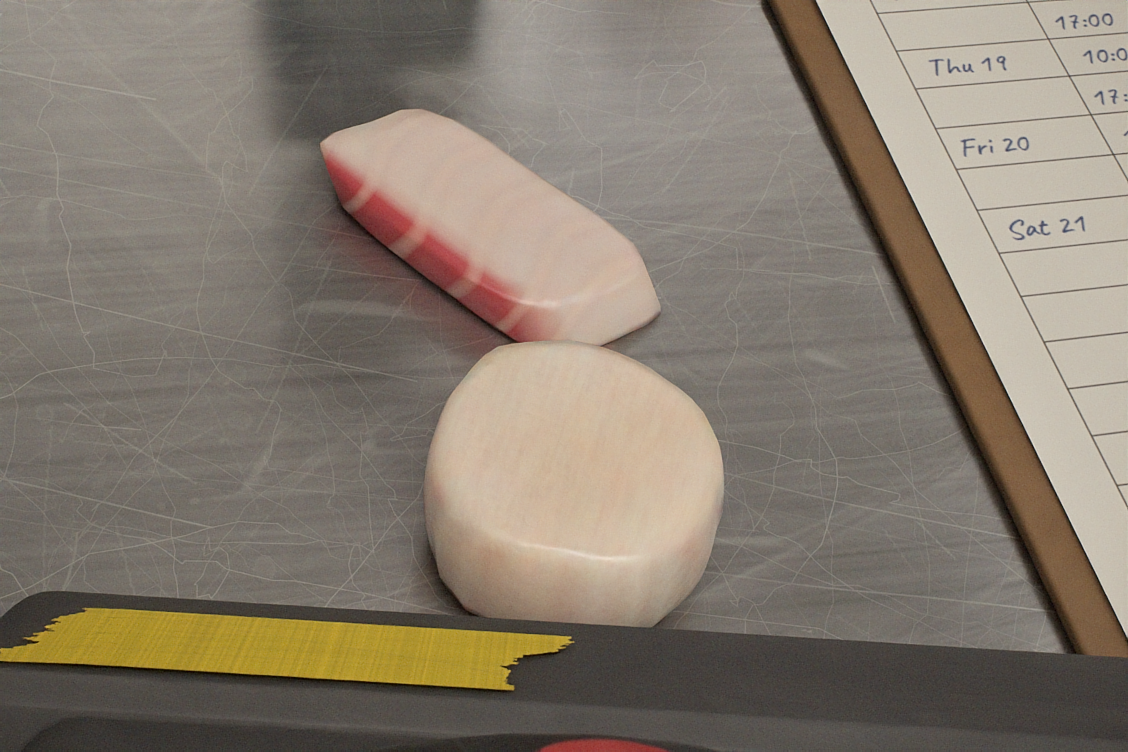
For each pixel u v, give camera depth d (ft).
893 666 0.653
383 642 0.643
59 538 1.236
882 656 0.662
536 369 1.254
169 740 0.590
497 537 1.189
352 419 1.310
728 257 1.425
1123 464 1.350
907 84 1.522
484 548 1.193
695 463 1.239
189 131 1.428
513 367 1.252
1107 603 1.290
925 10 1.569
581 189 1.443
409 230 1.368
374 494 1.281
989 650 0.673
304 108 1.454
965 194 1.467
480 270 1.354
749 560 1.288
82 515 1.247
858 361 1.387
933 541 1.313
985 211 1.461
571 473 1.216
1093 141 1.513
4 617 0.667
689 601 1.266
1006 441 1.351
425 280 1.381
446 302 1.372
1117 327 1.415
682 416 1.258
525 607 1.205
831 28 1.545
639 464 1.231
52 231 1.365
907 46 1.545
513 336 1.355
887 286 1.428
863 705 0.619
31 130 1.412
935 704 0.623
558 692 0.615
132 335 1.326
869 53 1.535
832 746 0.601
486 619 0.674
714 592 1.271
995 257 1.437
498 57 1.505
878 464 1.341
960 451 1.355
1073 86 1.543
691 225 1.437
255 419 1.301
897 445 1.352
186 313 1.341
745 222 1.444
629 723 0.604
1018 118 1.517
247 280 1.362
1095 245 1.456
